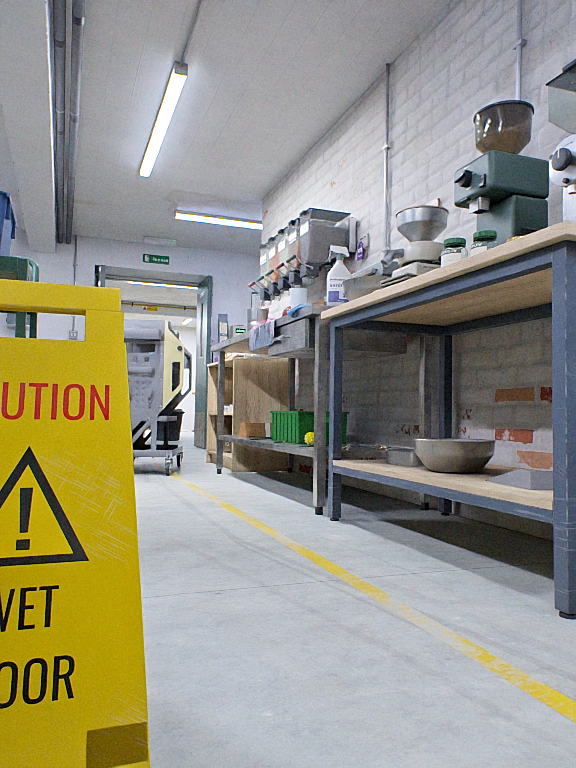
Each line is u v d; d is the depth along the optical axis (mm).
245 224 5890
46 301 748
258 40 3091
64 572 665
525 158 1969
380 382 3269
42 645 639
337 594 1431
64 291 758
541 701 920
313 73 3375
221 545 1931
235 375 4312
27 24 2661
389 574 1618
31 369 718
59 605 654
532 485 1544
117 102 3732
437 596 1432
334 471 2383
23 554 658
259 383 4373
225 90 3566
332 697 916
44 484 685
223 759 752
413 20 2922
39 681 629
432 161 2874
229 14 2898
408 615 1291
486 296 1959
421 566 1710
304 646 1111
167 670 1002
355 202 3633
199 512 2554
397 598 1409
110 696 644
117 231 6390
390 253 2375
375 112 3433
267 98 3646
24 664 629
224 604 1343
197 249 7014
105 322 763
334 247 2615
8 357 714
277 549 1887
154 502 2815
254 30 3012
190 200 5411
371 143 3466
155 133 3994
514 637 1180
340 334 2435
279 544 1959
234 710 872
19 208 5733
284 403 4434
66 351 737
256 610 1306
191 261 6984
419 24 2951
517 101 1973
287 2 2808
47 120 3519
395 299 1987
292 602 1365
